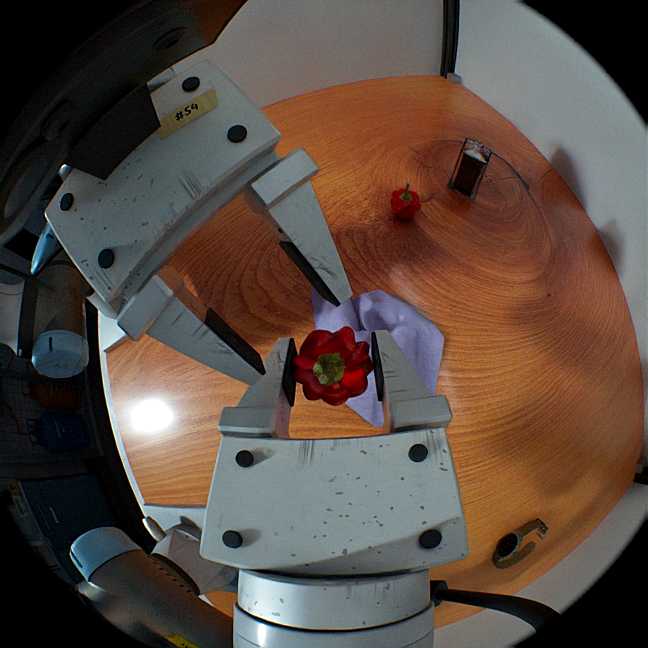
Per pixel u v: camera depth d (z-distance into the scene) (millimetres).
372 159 350
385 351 120
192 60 237
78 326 185
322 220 89
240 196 371
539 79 165
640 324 187
